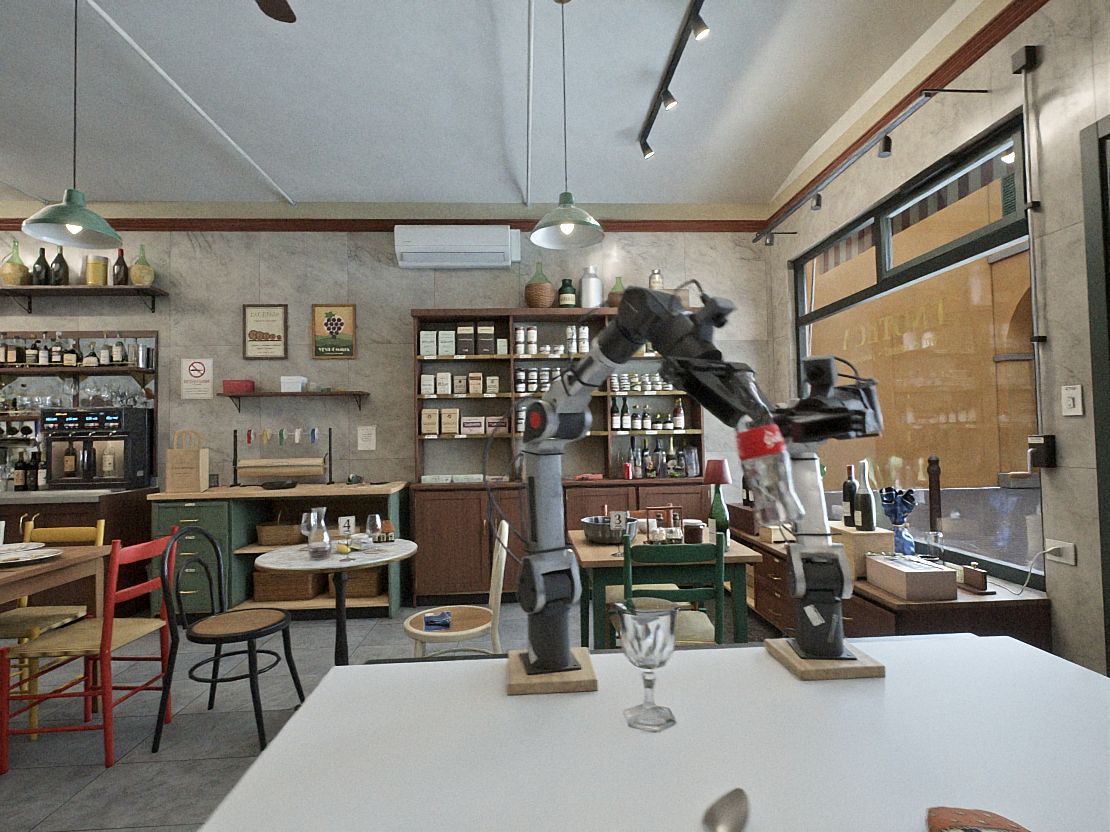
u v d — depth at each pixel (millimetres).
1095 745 724
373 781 678
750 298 4915
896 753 715
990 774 668
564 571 992
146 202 4642
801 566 991
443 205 4785
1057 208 2290
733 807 602
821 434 686
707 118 3801
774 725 789
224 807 635
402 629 3798
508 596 4349
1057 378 2303
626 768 694
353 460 4671
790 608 3266
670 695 885
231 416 4626
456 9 2788
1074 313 2227
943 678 926
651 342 751
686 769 690
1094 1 2129
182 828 1882
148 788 2104
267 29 2899
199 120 3707
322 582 4352
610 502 4365
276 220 4660
